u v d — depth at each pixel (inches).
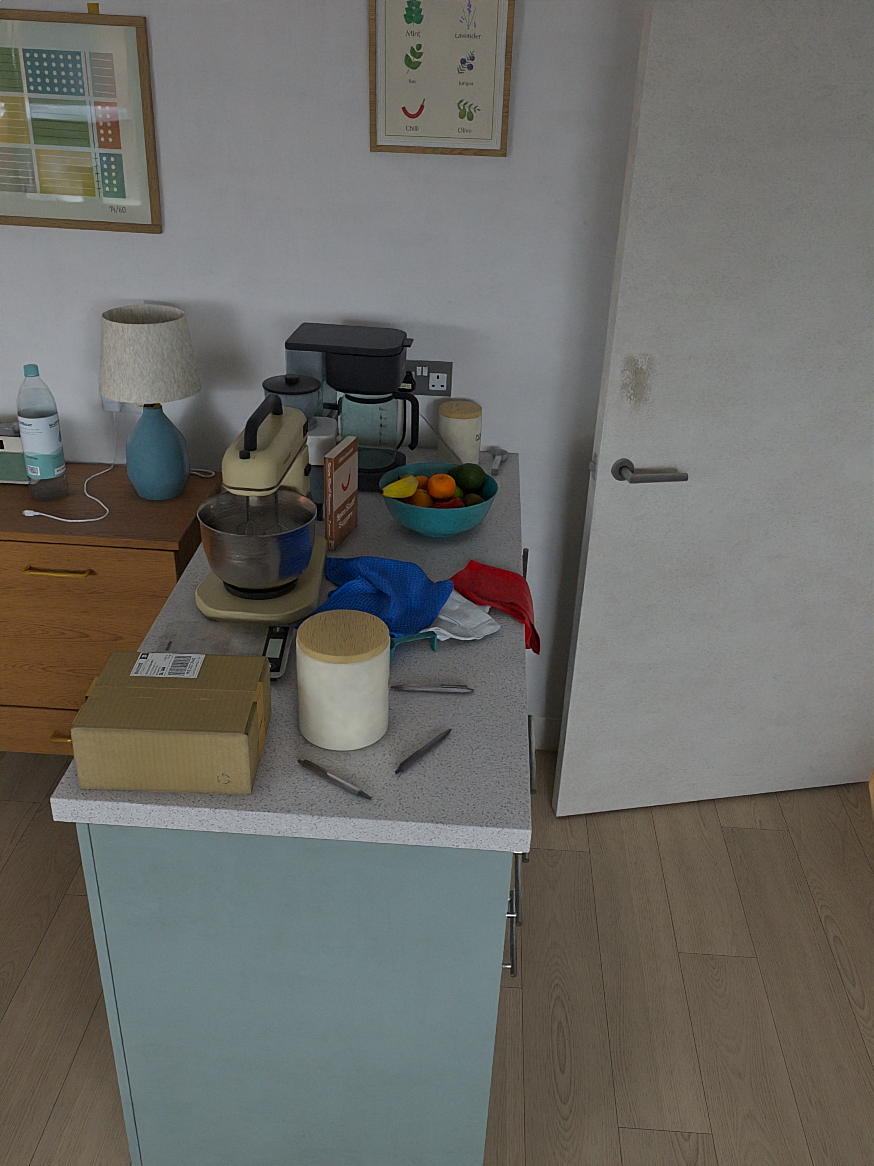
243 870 56.64
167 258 95.47
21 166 91.90
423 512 81.12
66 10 86.27
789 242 83.73
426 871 56.01
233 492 68.53
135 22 85.77
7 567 92.12
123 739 53.99
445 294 95.75
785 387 89.96
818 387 90.65
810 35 76.43
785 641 103.63
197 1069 64.78
